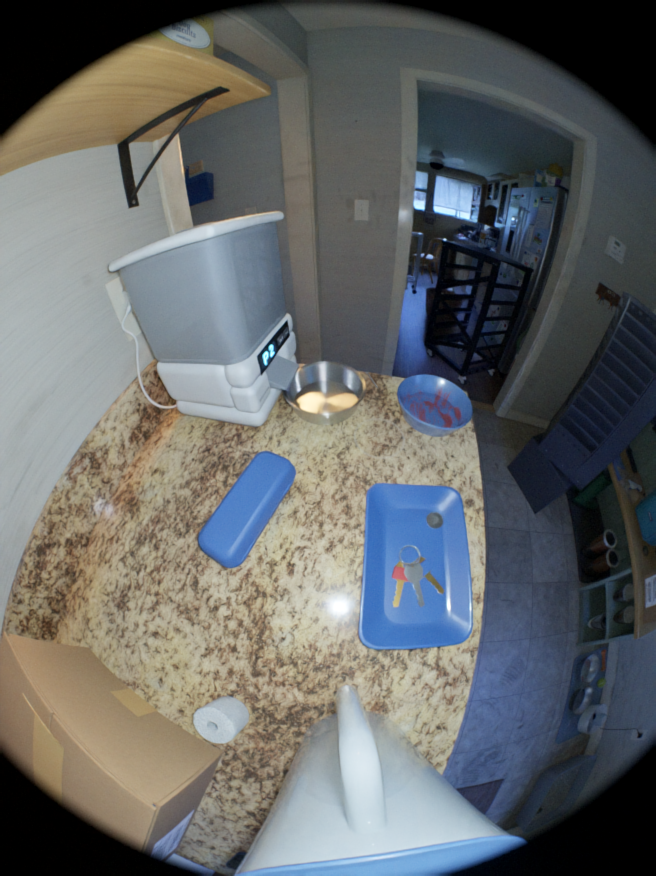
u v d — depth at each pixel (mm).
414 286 3084
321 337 1541
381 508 312
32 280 124
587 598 727
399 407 433
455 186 2763
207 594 253
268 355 357
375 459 368
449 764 394
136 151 139
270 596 256
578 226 488
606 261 523
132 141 111
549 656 637
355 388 447
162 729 115
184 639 215
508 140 741
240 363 313
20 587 134
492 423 1596
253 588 261
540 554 1000
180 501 332
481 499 318
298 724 159
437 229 3663
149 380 387
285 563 281
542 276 1091
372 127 509
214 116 448
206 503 330
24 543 167
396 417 419
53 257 138
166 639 211
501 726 468
